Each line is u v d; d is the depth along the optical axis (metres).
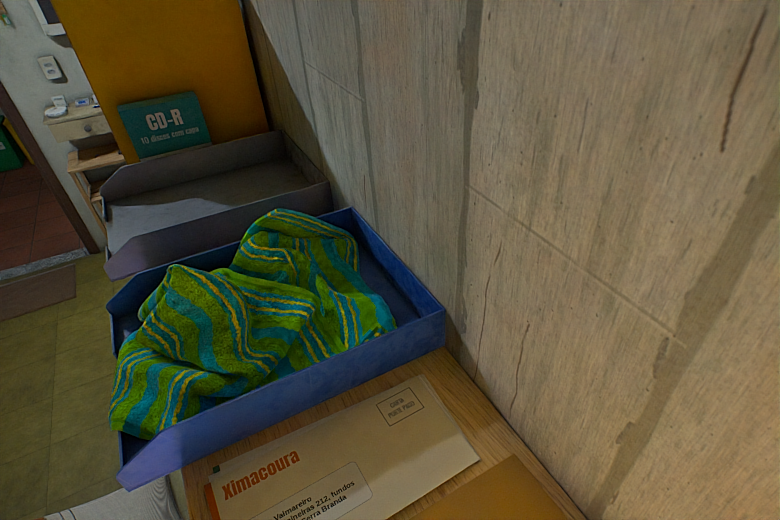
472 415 0.472
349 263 0.659
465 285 0.447
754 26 0.169
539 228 0.318
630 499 0.332
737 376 0.224
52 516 1.602
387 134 0.487
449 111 0.367
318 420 0.474
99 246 3.157
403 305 0.596
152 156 0.849
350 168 0.632
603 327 0.295
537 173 0.301
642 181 0.233
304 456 0.441
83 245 3.249
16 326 2.640
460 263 0.440
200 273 0.497
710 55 0.186
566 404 0.363
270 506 0.406
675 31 0.194
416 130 0.427
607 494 0.355
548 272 0.326
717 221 0.206
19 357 2.456
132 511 1.656
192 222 0.671
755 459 0.231
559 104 0.264
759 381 0.215
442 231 0.451
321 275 0.643
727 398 0.233
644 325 0.265
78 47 0.757
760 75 0.173
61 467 1.963
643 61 0.211
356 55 0.488
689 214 0.217
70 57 2.532
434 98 0.381
